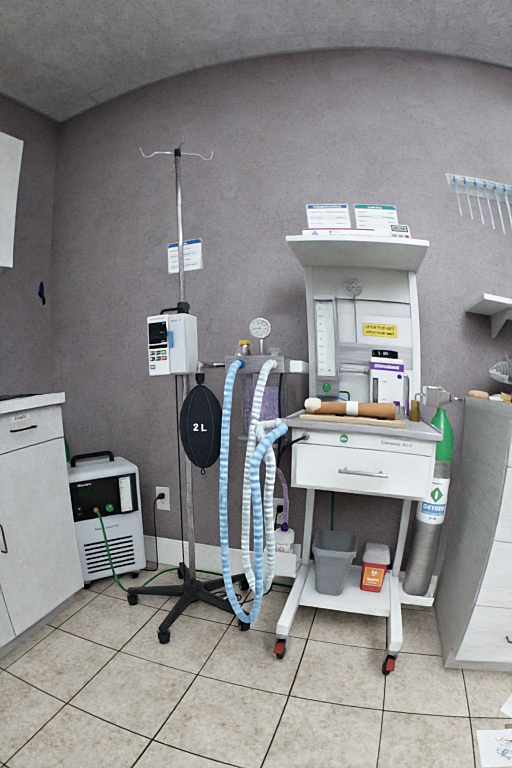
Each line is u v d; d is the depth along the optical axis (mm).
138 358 1696
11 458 1161
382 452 950
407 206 977
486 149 671
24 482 1229
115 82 1020
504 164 666
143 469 1880
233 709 1055
